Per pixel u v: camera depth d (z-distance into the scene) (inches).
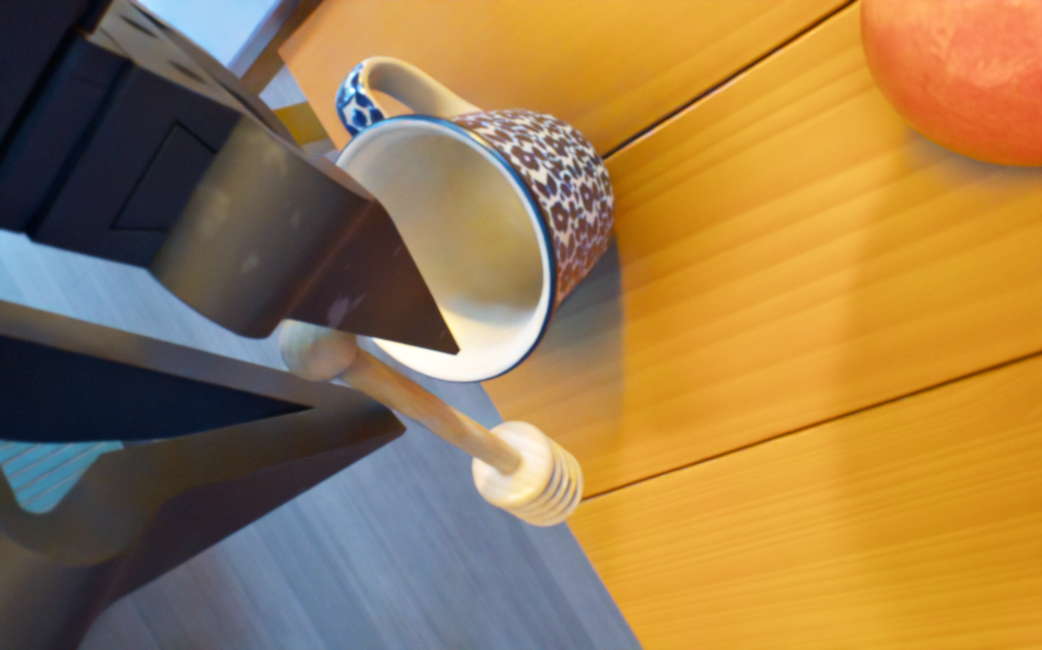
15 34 2.70
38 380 4.90
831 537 12.72
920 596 12.27
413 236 12.62
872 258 11.19
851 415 12.04
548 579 58.76
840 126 10.90
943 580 12.02
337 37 14.74
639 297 13.19
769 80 11.18
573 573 57.37
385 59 11.74
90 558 3.67
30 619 3.64
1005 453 11.06
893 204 10.85
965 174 10.32
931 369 11.23
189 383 5.30
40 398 4.95
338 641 74.33
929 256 10.82
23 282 83.90
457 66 13.64
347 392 6.19
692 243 12.45
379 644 71.32
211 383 5.36
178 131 3.19
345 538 69.33
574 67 12.58
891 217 10.91
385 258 4.51
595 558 15.28
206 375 5.41
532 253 13.44
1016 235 10.23
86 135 3.02
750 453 13.01
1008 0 6.80
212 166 3.37
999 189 10.18
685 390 13.26
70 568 3.60
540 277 13.03
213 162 3.37
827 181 11.19
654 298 13.06
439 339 5.70
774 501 13.04
